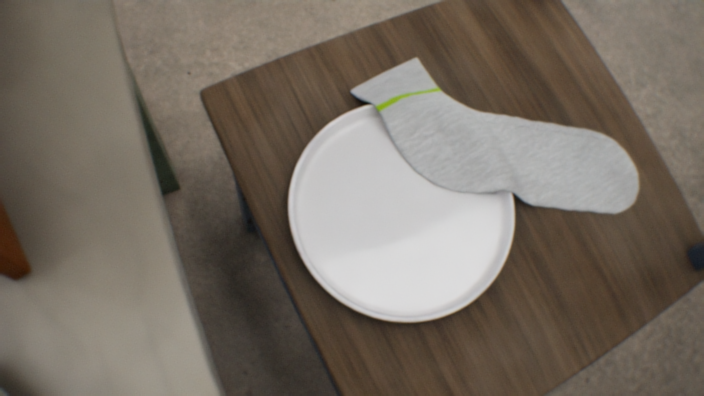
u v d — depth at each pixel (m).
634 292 0.562
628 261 0.571
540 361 0.532
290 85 0.592
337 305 0.532
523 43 0.637
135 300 0.263
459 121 0.568
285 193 0.558
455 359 0.526
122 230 0.272
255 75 0.592
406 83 0.597
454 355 0.527
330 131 0.564
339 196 0.555
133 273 0.267
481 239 0.555
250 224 0.969
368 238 0.546
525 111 0.610
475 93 0.610
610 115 0.621
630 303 0.558
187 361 0.258
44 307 0.257
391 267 0.539
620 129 0.617
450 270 0.544
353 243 0.543
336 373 0.514
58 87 0.291
